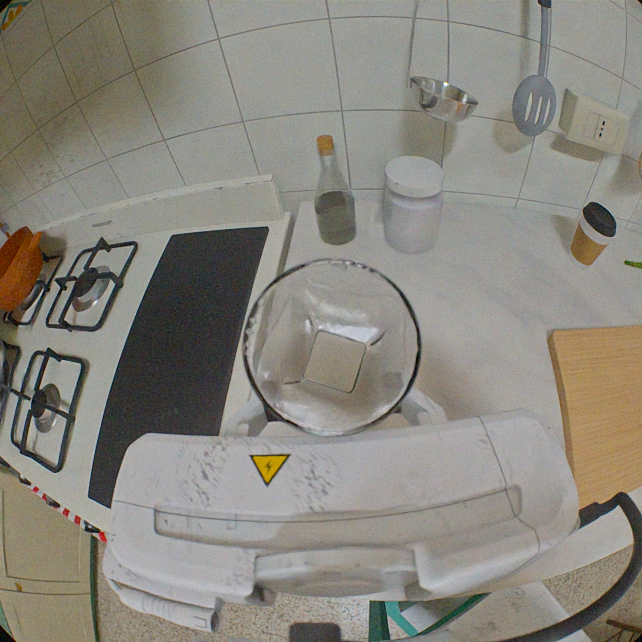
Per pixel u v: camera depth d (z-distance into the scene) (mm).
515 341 379
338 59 337
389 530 98
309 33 304
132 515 100
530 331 382
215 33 298
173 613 74
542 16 169
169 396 412
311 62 344
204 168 514
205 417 391
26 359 502
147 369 438
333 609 837
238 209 558
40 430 408
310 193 553
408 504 104
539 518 82
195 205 552
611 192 404
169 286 516
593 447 271
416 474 114
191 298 495
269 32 302
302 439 135
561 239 456
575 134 311
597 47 190
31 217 604
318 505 107
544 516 81
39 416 401
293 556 81
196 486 115
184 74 353
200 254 544
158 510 106
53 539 704
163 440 136
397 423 351
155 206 555
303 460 125
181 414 396
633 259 414
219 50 323
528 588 302
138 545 89
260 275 515
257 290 500
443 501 104
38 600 427
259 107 411
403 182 375
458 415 344
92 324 517
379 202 539
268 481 117
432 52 306
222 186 516
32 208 575
